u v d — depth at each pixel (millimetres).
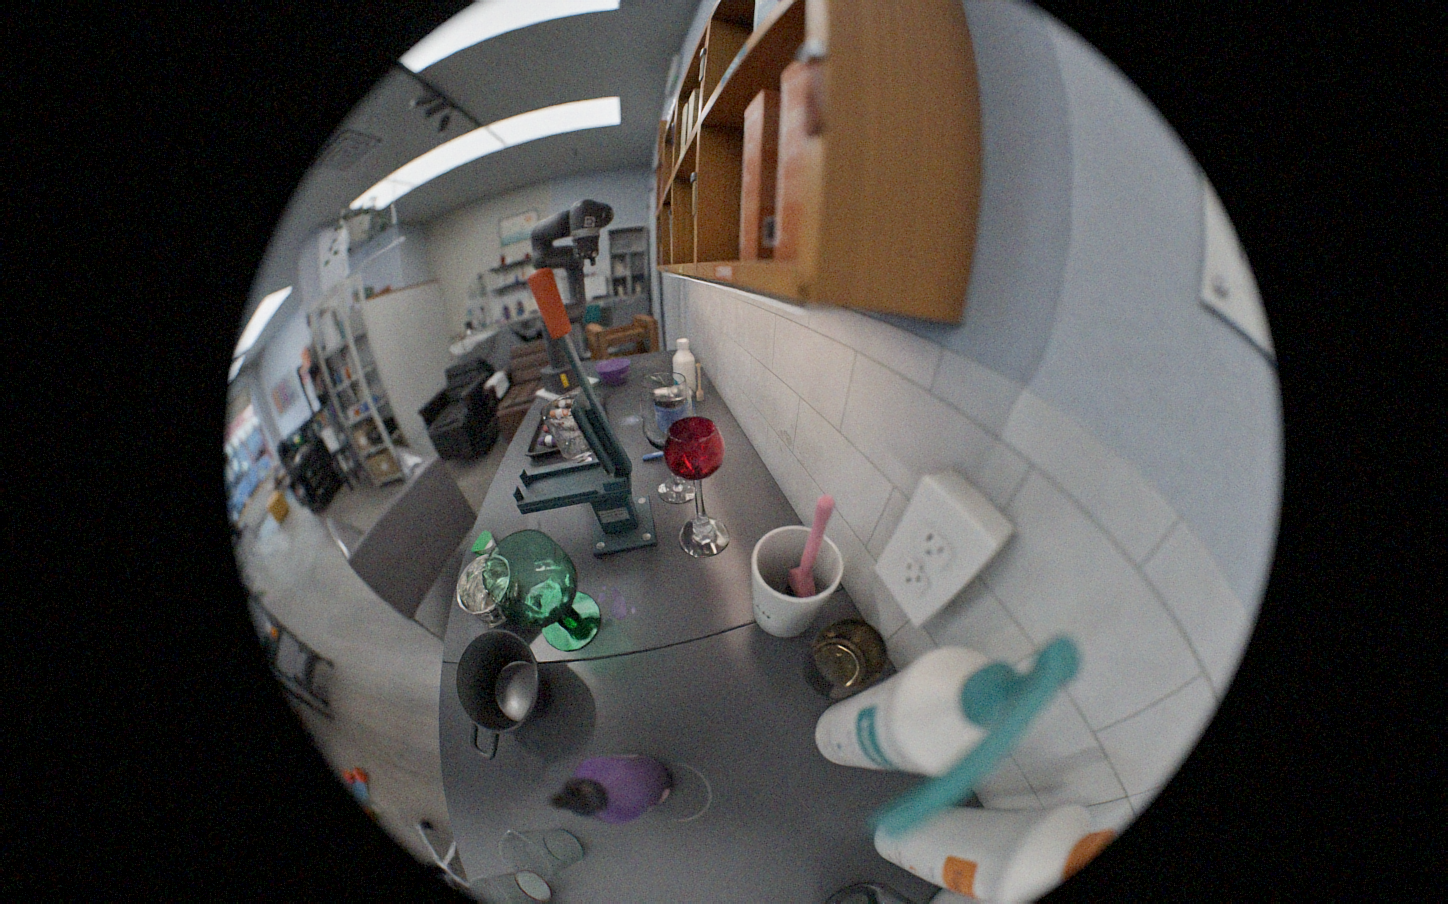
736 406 727
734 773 185
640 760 158
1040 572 126
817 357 353
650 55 609
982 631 170
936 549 180
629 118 1431
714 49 131
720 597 370
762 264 162
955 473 191
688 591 374
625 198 3029
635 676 268
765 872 80
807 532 325
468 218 2062
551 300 236
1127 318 57
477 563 293
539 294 225
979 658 113
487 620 248
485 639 213
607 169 2632
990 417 160
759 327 502
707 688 267
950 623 205
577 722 204
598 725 208
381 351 1427
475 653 197
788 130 109
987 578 170
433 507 810
